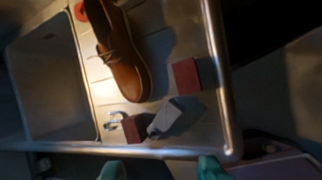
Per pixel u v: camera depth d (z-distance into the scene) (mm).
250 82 325
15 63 671
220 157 284
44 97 750
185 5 292
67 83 878
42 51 754
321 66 274
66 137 612
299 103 294
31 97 701
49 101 769
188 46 300
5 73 996
